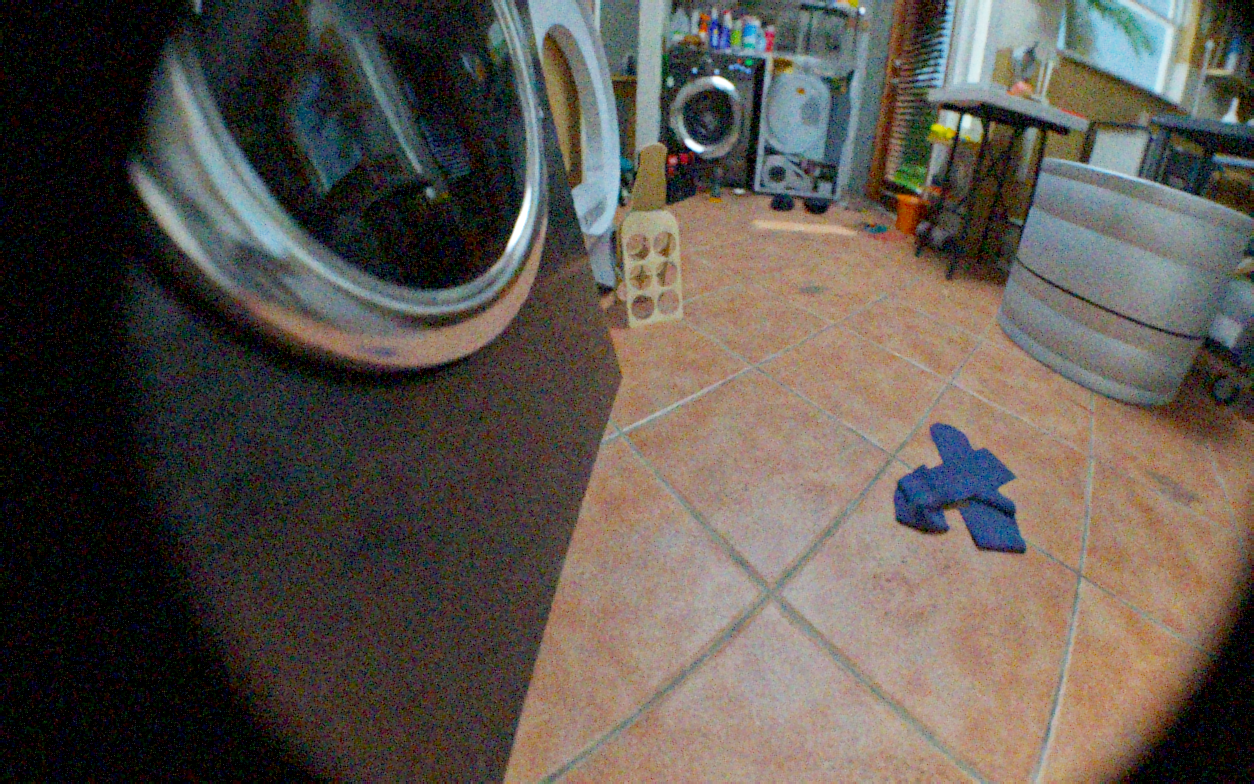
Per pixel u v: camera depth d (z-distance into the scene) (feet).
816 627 1.357
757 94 10.028
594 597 1.404
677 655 1.244
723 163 10.080
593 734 0.983
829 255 5.692
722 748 0.984
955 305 4.429
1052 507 1.838
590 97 3.457
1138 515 1.715
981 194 6.017
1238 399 2.816
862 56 10.919
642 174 3.034
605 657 1.209
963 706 1.053
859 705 1.097
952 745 0.946
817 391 2.758
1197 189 3.625
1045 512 1.812
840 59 10.378
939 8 6.622
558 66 3.074
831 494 1.961
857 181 11.719
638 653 1.236
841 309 4.034
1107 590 1.356
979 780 0.836
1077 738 0.871
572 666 1.164
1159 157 3.488
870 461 2.179
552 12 2.454
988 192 5.997
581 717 1.023
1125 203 2.469
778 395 2.688
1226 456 2.069
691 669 1.204
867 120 10.949
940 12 6.723
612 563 1.546
